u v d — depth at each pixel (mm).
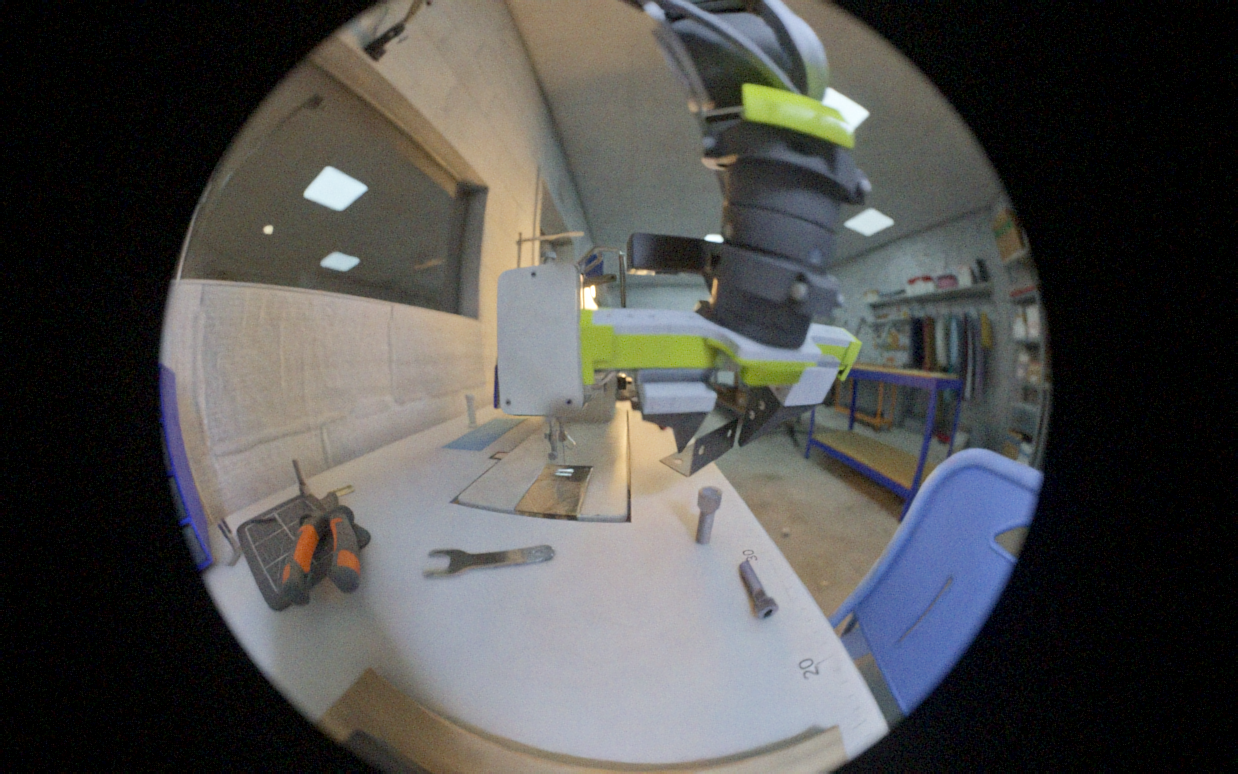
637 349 118
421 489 234
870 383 2481
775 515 1140
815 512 1054
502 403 250
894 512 731
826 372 117
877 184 993
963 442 753
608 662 75
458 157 496
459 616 92
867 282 2572
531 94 788
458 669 56
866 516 833
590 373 123
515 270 233
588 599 119
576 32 419
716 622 92
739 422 3157
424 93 229
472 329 725
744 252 83
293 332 176
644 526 195
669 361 123
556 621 101
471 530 179
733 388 3889
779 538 946
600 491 253
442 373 585
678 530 185
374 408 359
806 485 1365
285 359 165
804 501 1193
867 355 2846
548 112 1110
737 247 88
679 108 1076
